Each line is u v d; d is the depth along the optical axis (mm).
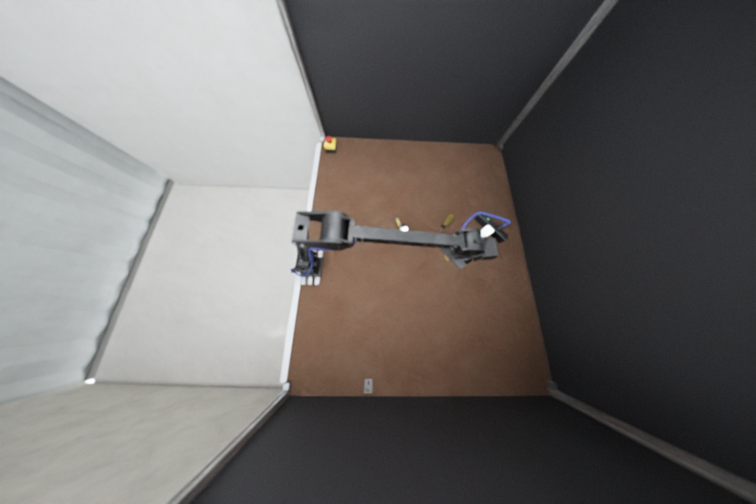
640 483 383
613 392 580
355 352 801
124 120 1291
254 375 1500
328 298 866
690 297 439
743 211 374
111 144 1572
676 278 463
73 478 674
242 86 1074
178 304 1641
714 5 409
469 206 1043
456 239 459
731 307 384
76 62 964
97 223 1508
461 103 945
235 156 1611
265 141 1452
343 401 709
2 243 1108
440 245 480
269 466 421
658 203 498
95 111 1228
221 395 1329
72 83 1062
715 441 394
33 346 1221
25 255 1182
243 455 449
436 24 675
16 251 1152
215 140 1450
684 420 439
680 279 456
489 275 926
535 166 910
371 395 755
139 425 982
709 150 417
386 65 798
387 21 670
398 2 626
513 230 1007
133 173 1725
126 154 1673
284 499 350
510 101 930
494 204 1053
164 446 851
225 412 1132
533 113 928
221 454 425
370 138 1162
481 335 840
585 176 684
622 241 573
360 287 886
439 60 777
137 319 1591
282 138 1422
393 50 749
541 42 713
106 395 1259
